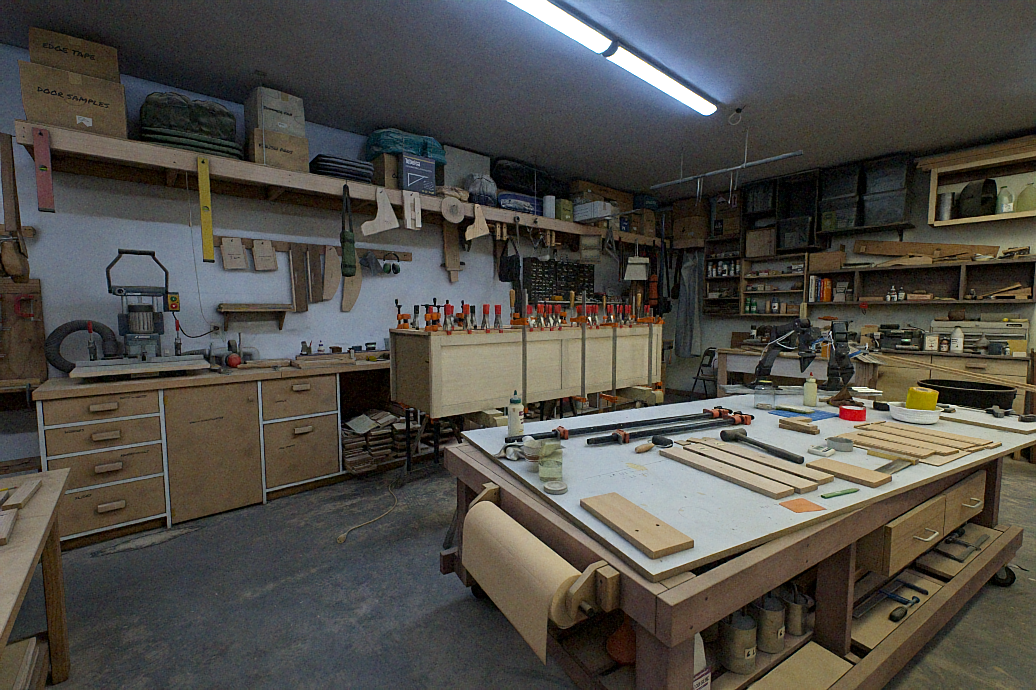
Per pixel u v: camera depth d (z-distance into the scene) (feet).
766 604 4.532
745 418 6.946
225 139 9.369
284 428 9.890
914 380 13.788
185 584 6.876
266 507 9.555
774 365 14.514
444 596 6.574
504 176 14.318
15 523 3.908
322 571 7.210
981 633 5.801
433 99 10.649
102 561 7.512
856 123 12.082
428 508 9.489
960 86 10.084
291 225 11.761
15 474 8.796
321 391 10.360
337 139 12.393
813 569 5.646
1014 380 12.210
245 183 10.838
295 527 8.673
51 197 7.435
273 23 7.814
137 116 9.664
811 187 17.119
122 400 8.087
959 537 6.679
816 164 15.501
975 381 12.037
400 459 11.749
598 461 5.289
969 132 12.717
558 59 8.958
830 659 4.360
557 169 15.989
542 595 3.283
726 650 4.242
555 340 9.491
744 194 17.950
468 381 8.262
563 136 12.943
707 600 2.997
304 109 11.164
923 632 4.874
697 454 5.345
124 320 9.177
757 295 18.819
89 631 5.874
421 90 10.211
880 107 11.126
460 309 15.354
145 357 9.619
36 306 8.808
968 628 5.892
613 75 9.576
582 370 9.592
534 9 7.151
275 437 9.782
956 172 13.989
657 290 19.286
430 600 6.485
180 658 5.414
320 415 10.358
